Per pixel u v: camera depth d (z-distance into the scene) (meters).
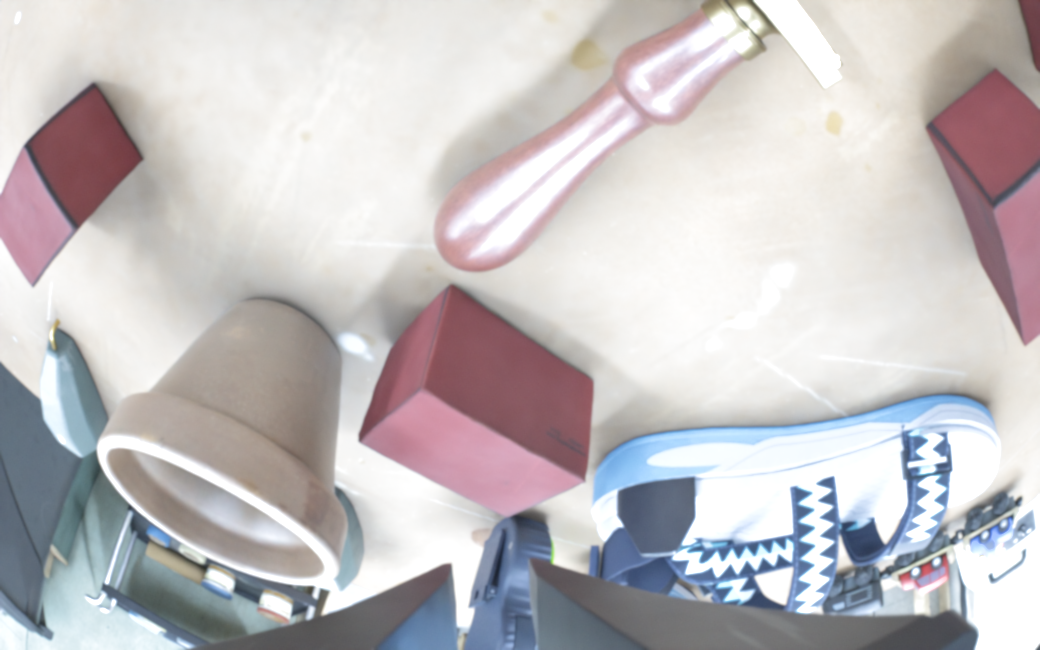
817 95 0.143
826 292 0.197
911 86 0.129
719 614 0.053
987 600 1.247
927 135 0.139
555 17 0.142
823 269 0.190
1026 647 0.815
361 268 0.221
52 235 0.154
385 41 0.152
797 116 0.150
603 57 0.149
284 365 0.211
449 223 0.168
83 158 0.155
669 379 0.244
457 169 0.184
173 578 1.847
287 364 0.213
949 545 0.317
